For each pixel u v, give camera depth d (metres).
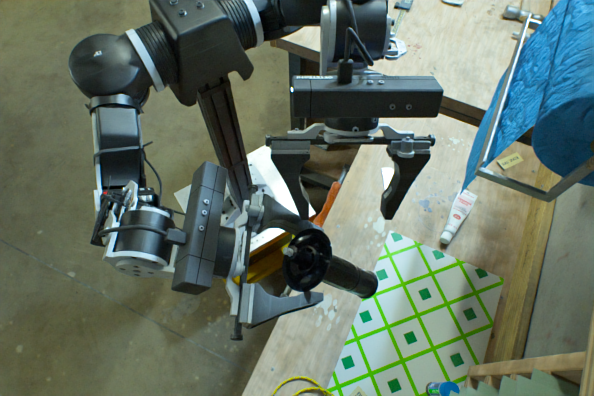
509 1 1.109
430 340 0.726
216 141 0.898
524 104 0.494
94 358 1.554
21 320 1.616
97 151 0.593
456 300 0.757
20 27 2.319
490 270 0.784
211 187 0.382
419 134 0.921
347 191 0.859
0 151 1.958
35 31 2.305
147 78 0.628
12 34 2.295
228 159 0.991
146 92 0.680
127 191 0.463
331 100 0.326
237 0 0.652
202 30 0.606
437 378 0.699
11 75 2.164
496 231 0.819
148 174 1.903
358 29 0.351
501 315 0.748
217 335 1.590
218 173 0.394
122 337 1.588
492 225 0.825
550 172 0.808
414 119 0.939
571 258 0.635
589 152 0.436
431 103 0.329
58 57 2.219
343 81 0.328
